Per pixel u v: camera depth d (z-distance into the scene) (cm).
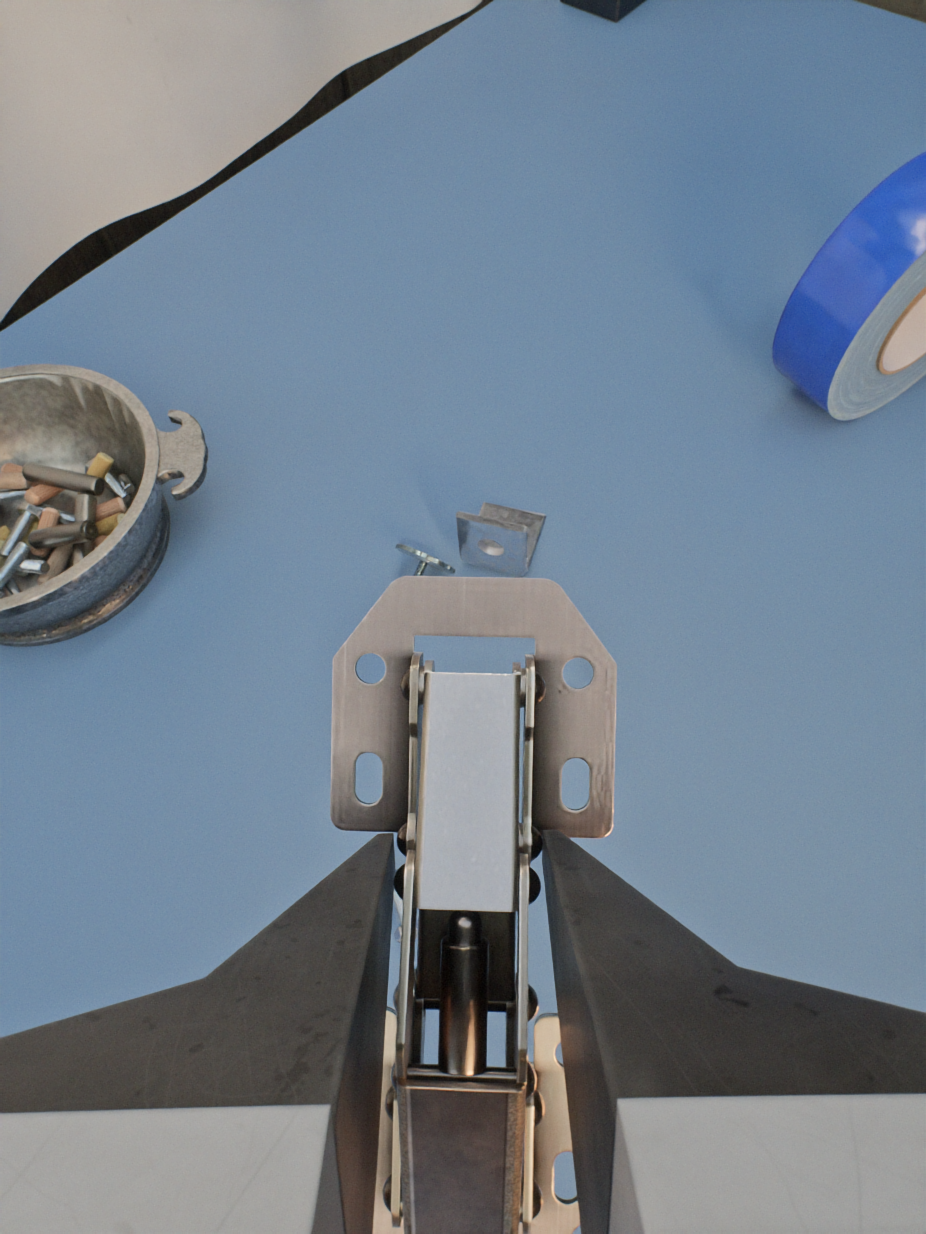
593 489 53.4
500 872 11.8
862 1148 6.6
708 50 76.4
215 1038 8.0
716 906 40.8
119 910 42.3
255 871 42.9
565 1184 35.8
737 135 70.1
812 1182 6.3
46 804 45.2
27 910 42.6
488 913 12.6
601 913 10.3
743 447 54.3
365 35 77.4
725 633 47.9
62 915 42.3
